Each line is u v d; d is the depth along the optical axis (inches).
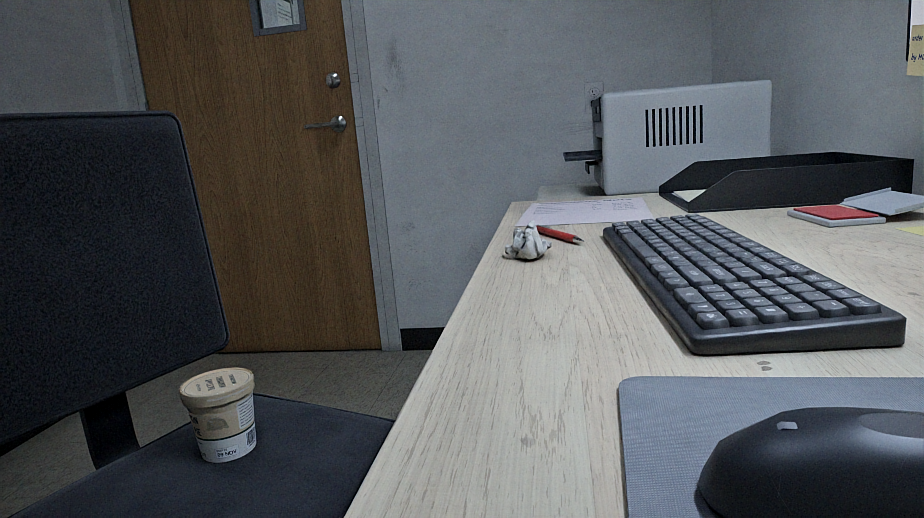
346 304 100.62
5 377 30.09
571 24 85.40
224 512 28.73
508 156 90.93
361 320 100.85
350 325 101.37
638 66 85.26
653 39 84.16
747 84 48.46
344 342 102.25
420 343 99.82
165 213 38.54
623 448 10.97
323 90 93.17
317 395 85.57
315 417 37.26
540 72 87.51
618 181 51.73
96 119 35.23
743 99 48.73
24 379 30.88
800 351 14.91
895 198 31.12
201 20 93.68
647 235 27.04
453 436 12.27
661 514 9.03
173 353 38.55
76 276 33.56
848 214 29.80
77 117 34.34
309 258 99.81
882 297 18.35
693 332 15.44
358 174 95.30
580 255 27.88
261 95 94.88
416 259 96.83
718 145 49.81
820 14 49.11
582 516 9.40
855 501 7.58
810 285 17.46
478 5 86.77
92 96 93.22
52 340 32.21
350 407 80.79
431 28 88.50
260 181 98.13
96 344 34.33
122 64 96.92
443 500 10.14
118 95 98.53
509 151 90.74
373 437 34.52
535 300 21.33
